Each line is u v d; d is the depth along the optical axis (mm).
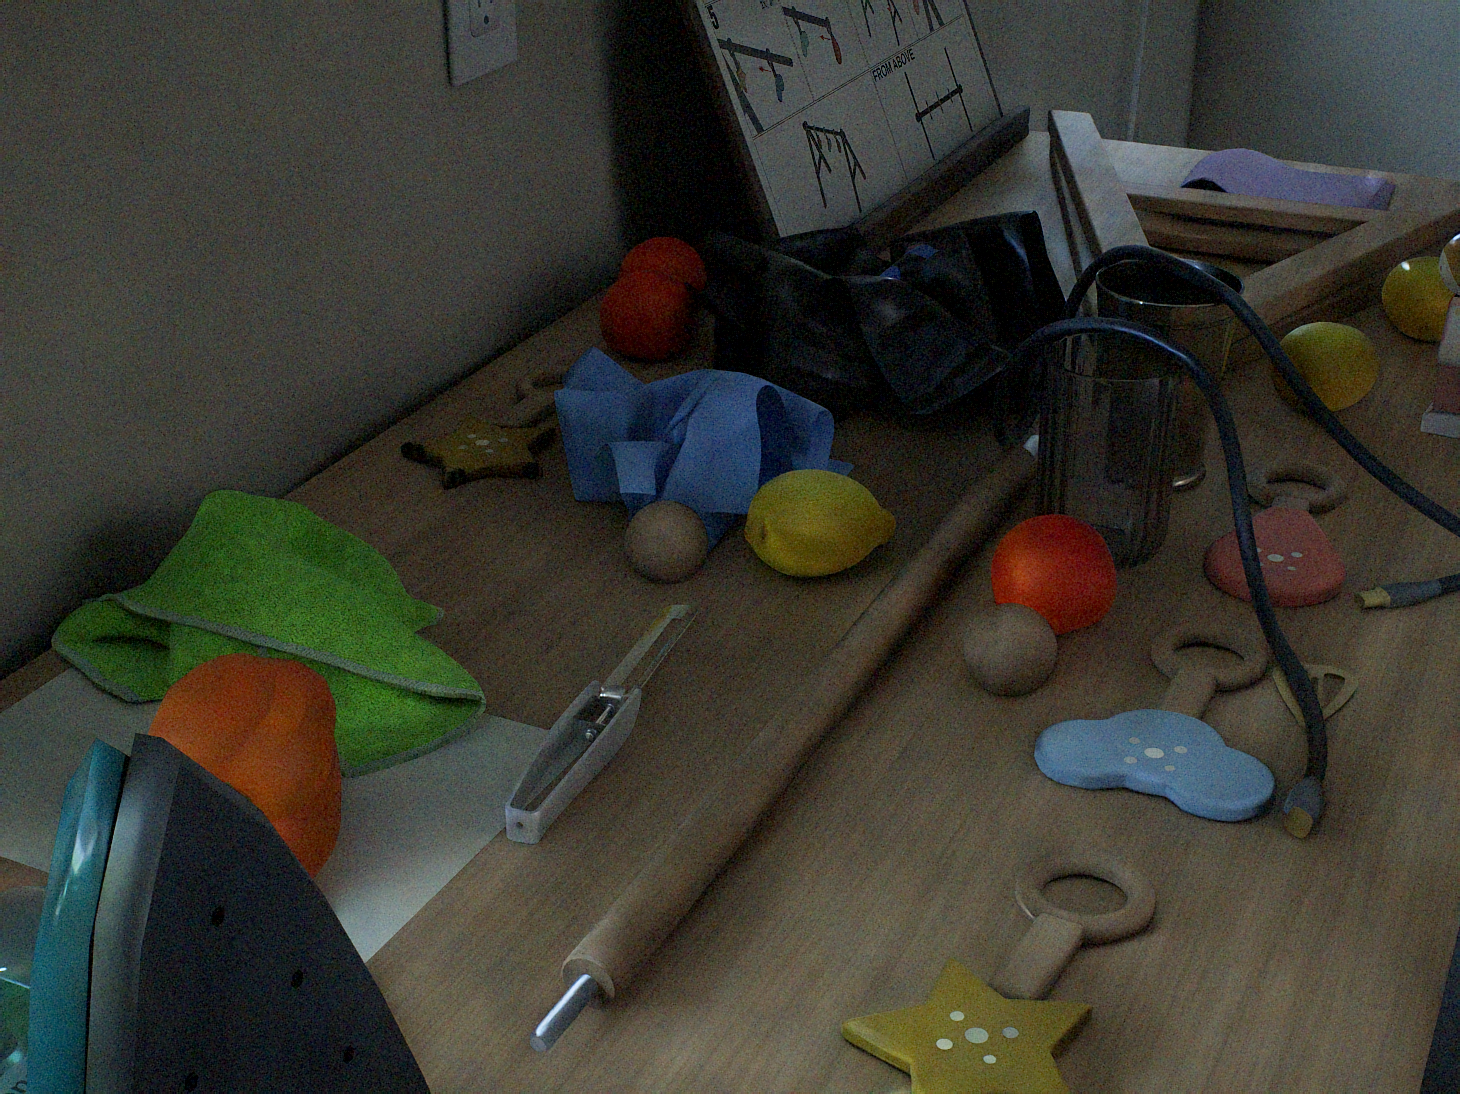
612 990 672
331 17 1036
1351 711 846
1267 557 951
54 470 913
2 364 871
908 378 1078
